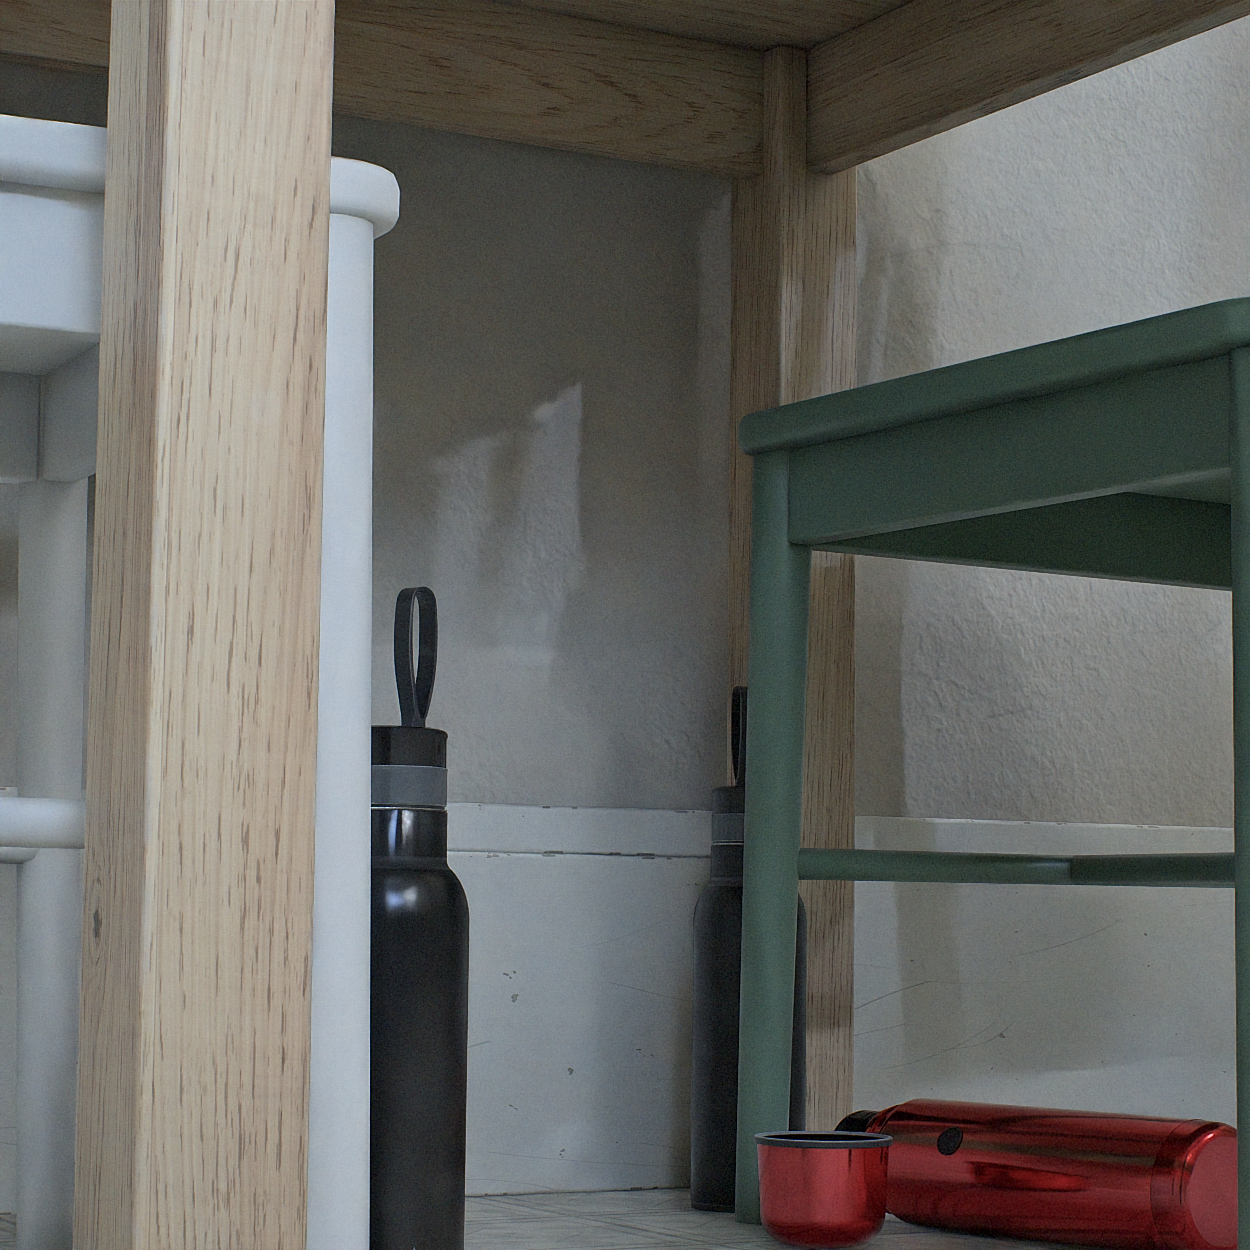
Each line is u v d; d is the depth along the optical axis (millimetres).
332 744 1073
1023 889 1952
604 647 1827
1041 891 1959
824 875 1632
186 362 937
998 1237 1540
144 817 919
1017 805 1980
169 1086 914
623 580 1839
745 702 1717
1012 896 1947
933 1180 1543
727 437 1887
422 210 1789
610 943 1789
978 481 1489
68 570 1426
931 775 1946
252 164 955
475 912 1744
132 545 943
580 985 1776
